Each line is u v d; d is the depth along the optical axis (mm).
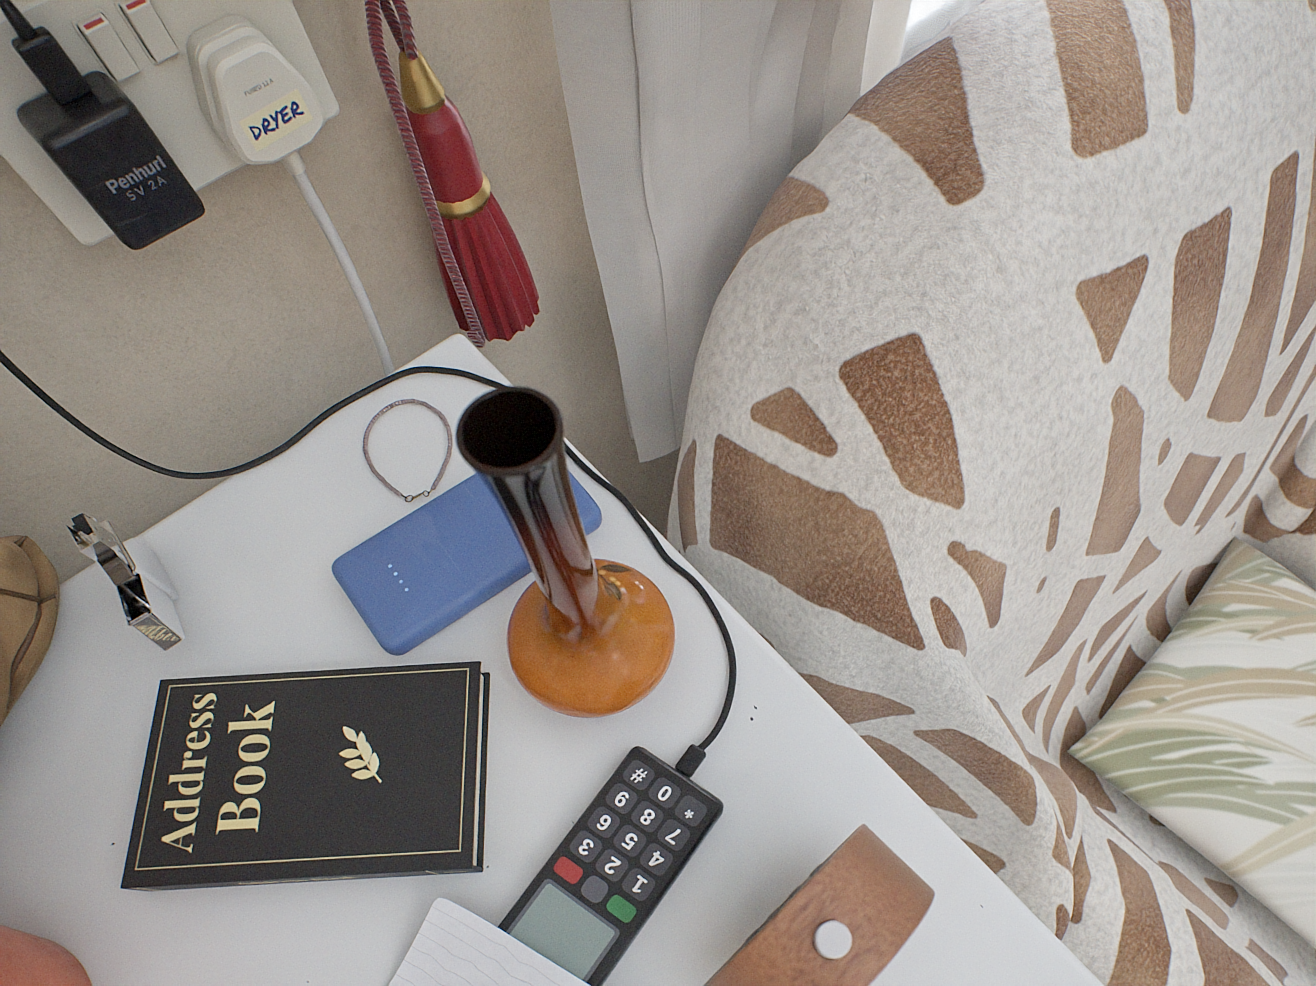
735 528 563
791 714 407
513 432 257
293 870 363
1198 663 816
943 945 369
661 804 377
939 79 447
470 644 421
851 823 388
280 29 365
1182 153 456
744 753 400
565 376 735
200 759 381
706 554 607
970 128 438
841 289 460
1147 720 791
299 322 516
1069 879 630
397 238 520
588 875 366
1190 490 686
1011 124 432
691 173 498
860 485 484
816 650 579
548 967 349
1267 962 734
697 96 455
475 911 375
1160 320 494
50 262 403
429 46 448
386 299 547
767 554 554
